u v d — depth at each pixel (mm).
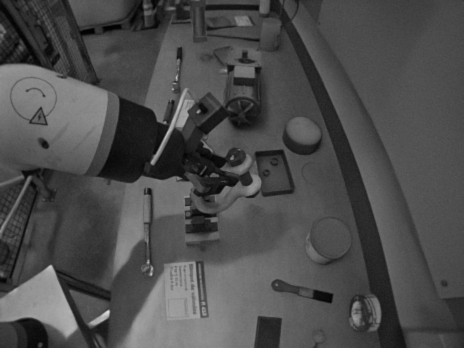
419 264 421
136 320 560
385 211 556
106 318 1190
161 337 540
